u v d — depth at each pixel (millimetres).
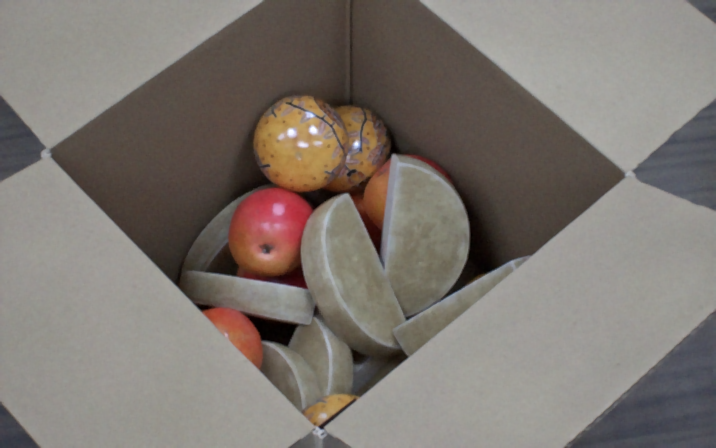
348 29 1397
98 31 1248
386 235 1370
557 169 1272
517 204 1359
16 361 1084
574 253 1142
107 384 1084
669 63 1245
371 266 1358
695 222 1125
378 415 1077
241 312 1331
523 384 1055
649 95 1230
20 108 1212
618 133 1213
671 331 1049
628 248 1127
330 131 1360
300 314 1336
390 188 1365
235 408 1087
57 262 1140
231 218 1434
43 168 1191
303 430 1084
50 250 1146
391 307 1360
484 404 1052
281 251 1351
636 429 1414
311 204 1488
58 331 1104
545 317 1099
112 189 1299
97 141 1239
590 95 1231
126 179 1305
